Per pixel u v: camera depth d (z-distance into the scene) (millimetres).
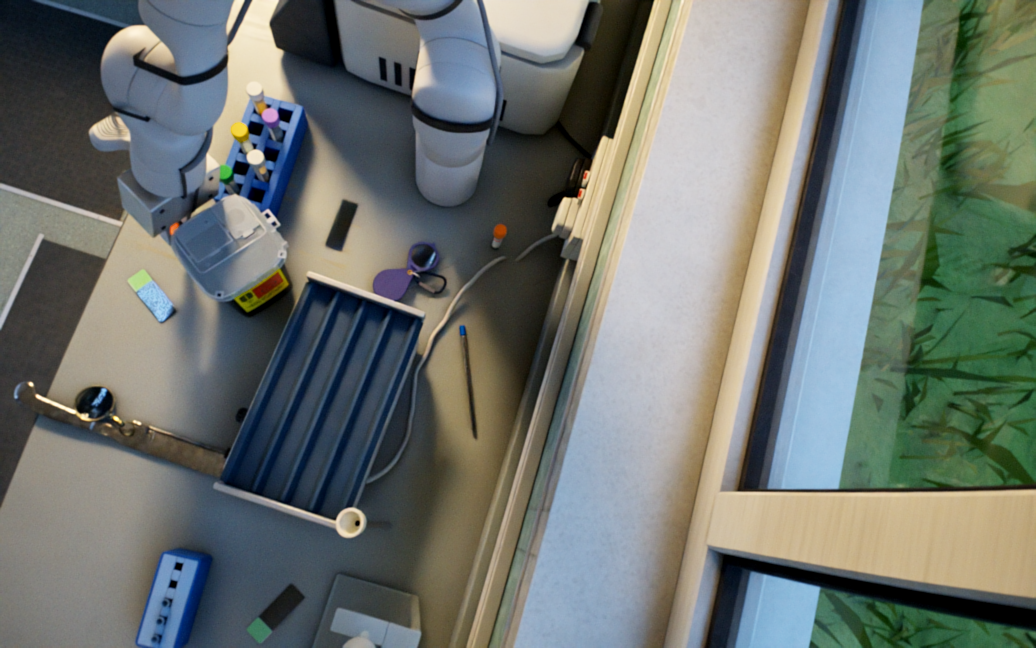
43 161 1972
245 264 1078
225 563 991
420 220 1130
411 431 1058
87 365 1023
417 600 1011
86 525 979
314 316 970
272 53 1158
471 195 1145
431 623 1007
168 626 910
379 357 969
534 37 955
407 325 983
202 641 967
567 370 872
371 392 958
